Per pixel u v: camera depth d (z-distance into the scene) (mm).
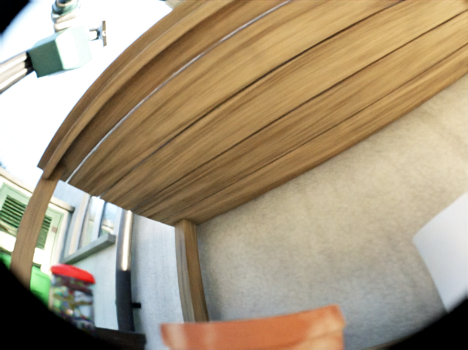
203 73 419
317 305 404
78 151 489
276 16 357
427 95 531
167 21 333
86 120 360
